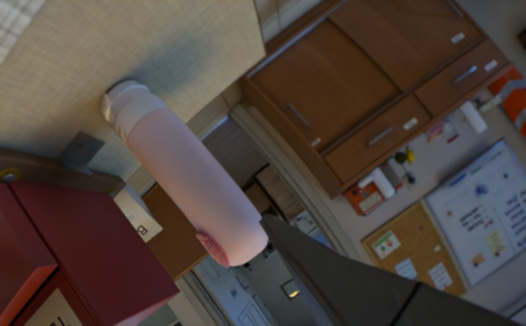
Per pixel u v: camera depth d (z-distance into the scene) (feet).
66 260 0.552
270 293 14.123
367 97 3.360
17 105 0.437
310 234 12.457
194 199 0.492
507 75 2.405
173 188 0.521
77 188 0.750
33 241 0.515
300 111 3.911
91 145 0.668
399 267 4.755
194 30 0.471
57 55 0.386
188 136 0.500
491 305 3.984
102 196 0.835
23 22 0.292
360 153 3.610
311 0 2.954
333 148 3.804
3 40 0.302
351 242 5.124
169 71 0.565
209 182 0.474
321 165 4.080
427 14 2.317
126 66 0.491
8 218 0.495
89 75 0.466
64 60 0.403
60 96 0.477
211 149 6.739
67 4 0.304
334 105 3.642
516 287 3.618
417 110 2.971
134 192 1.733
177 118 0.520
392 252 4.755
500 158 3.161
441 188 3.961
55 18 0.317
